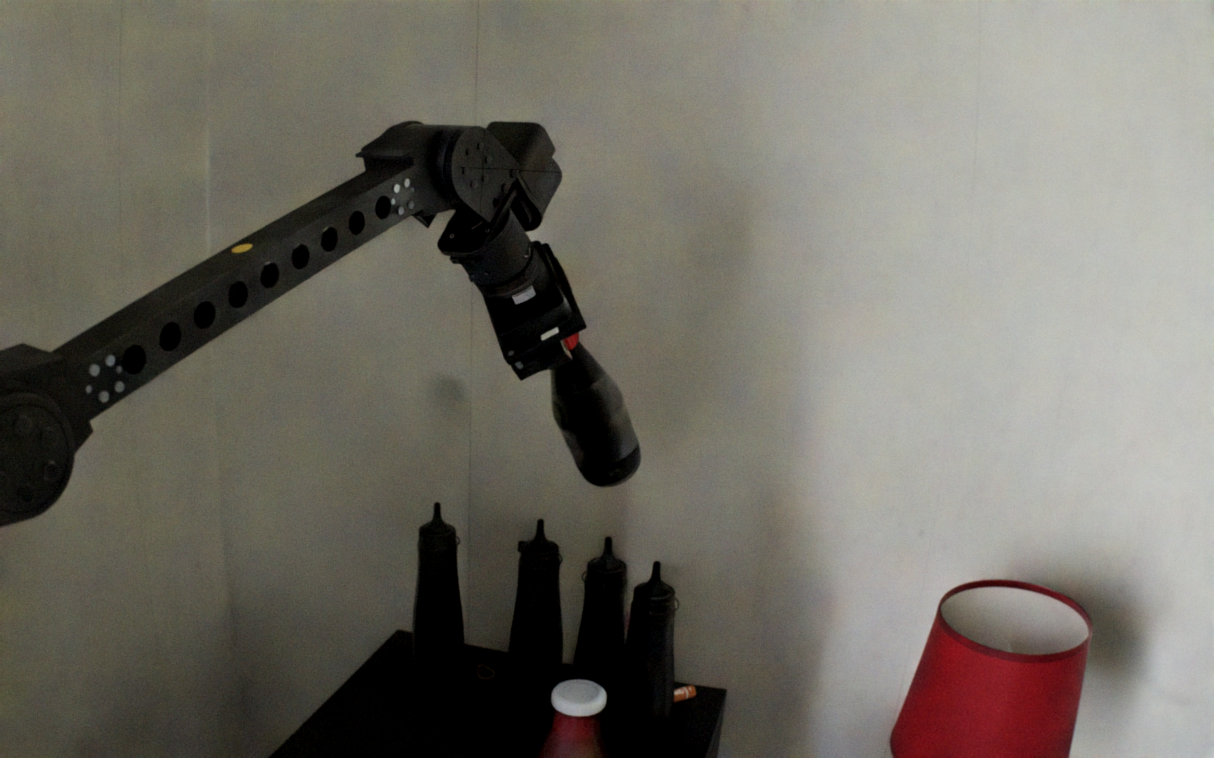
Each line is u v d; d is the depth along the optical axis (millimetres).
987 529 1050
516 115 1141
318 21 1199
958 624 953
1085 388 985
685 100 1076
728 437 1132
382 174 686
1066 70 931
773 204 1066
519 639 1087
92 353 495
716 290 1105
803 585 1135
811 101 1031
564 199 1142
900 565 1091
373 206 665
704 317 1115
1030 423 1013
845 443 1088
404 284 1228
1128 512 988
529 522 1235
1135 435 972
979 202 991
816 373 1085
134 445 1198
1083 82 926
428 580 1115
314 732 1008
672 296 1123
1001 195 981
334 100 1212
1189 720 993
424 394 1248
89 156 1070
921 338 1039
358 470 1301
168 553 1276
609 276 1142
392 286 1234
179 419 1285
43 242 1015
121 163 1126
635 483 1180
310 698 1413
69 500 1085
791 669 1159
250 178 1272
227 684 1424
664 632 974
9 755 976
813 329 1078
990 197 986
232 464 1370
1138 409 967
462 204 763
